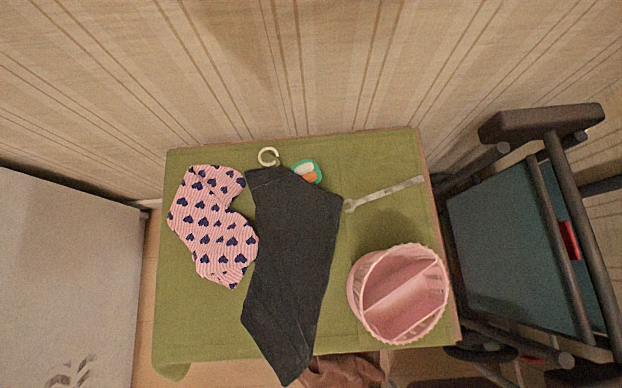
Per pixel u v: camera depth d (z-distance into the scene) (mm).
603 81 411
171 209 405
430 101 430
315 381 731
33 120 397
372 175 428
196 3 245
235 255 371
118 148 502
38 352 500
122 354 708
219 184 421
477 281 536
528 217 396
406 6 264
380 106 434
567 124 370
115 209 728
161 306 386
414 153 435
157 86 347
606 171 439
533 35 312
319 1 252
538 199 381
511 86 407
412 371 747
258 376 761
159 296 390
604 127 436
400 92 401
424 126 512
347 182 426
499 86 404
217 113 418
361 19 274
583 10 282
